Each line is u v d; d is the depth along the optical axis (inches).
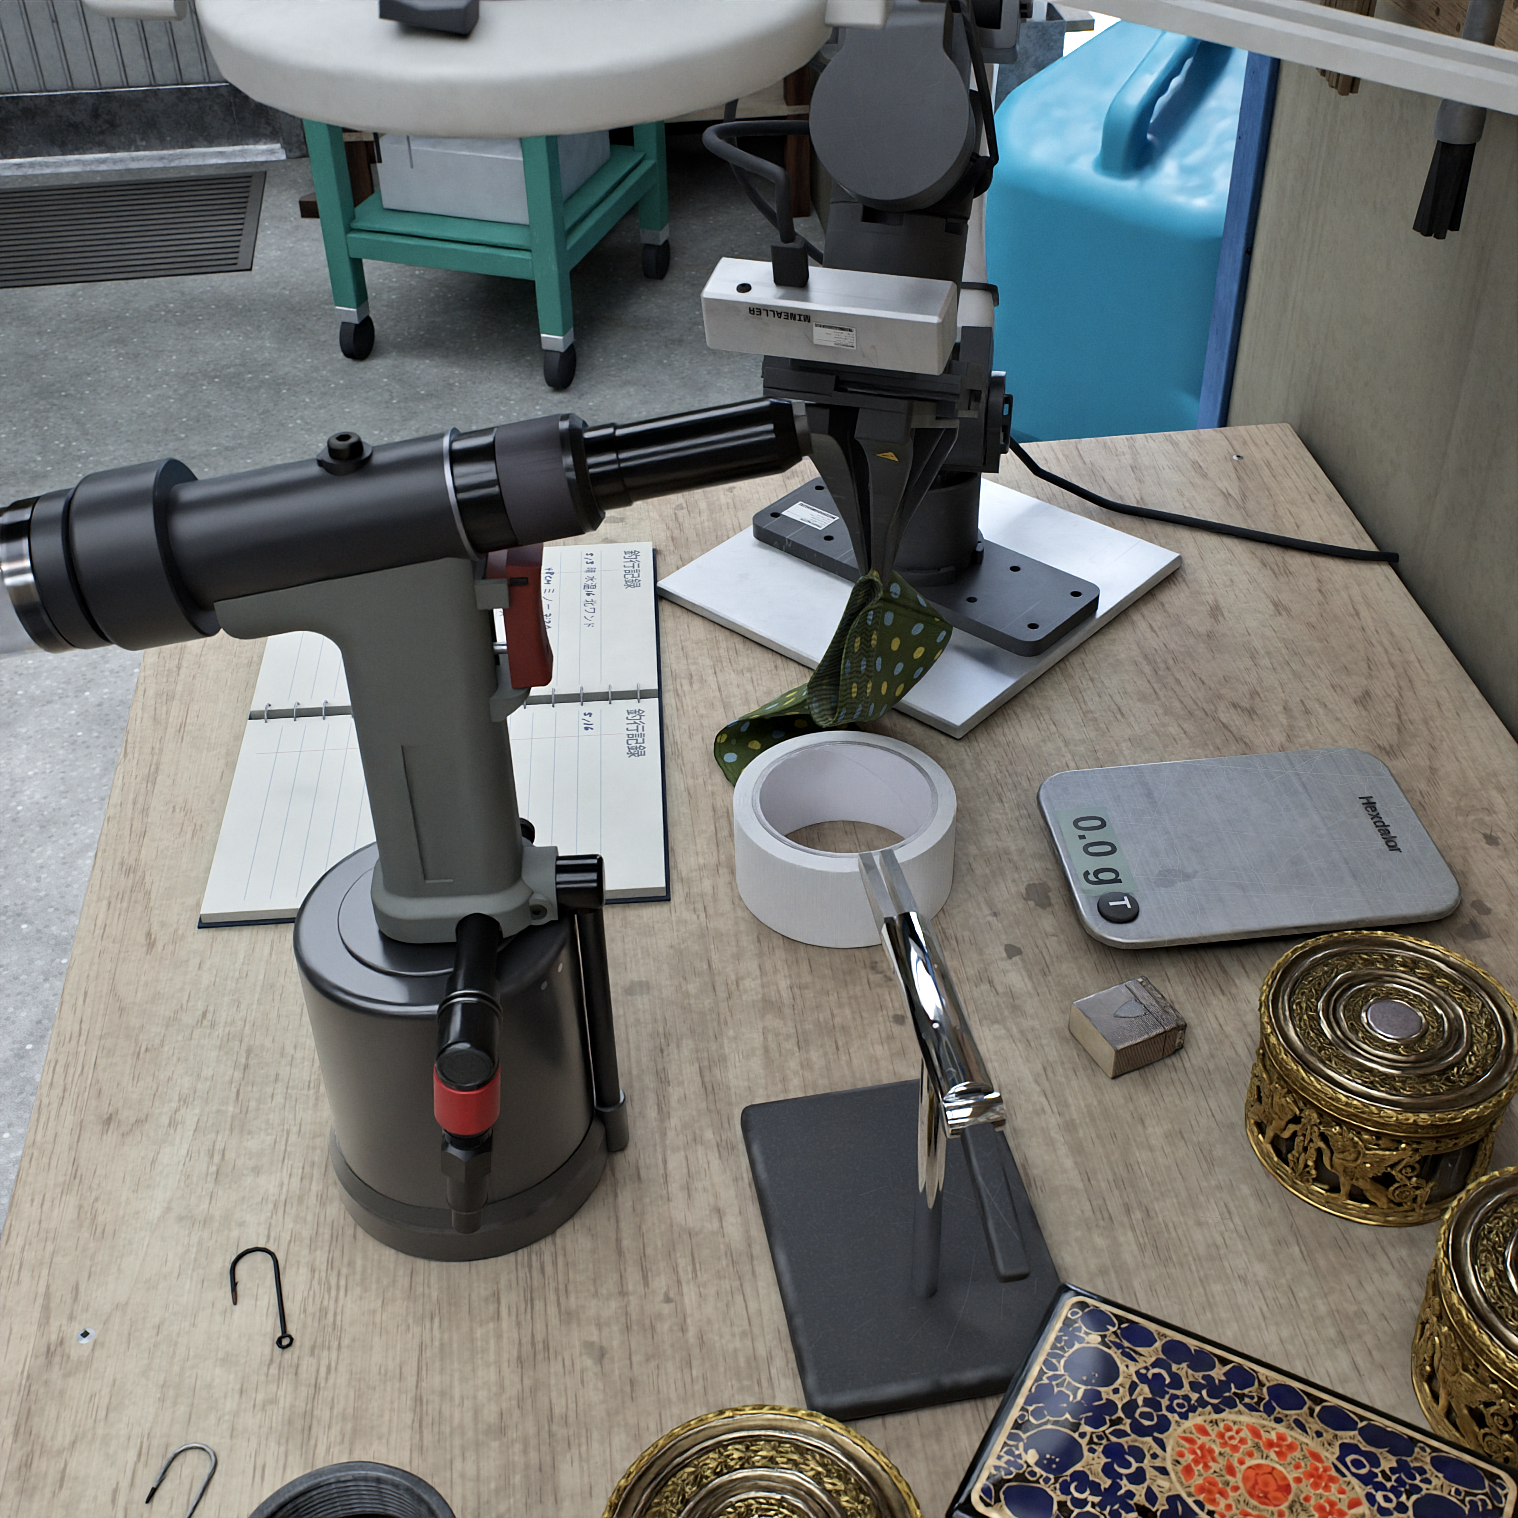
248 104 143.30
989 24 29.44
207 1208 29.14
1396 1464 19.31
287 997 32.67
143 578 22.05
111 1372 26.91
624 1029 31.89
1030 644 39.35
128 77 141.60
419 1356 26.98
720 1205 28.95
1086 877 33.55
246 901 34.19
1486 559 38.66
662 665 40.20
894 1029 31.76
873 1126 29.40
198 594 22.58
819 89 26.76
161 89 141.97
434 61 16.44
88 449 108.75
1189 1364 20.28
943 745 37.82
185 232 132.41
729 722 38.57
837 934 33.08
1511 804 36.00
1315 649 40.13
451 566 22.60
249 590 22.62
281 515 22.16
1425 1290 26.03
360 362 116.78
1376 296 42.80
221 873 34.81
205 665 40.57
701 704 39.08
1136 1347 20.46
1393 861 33.74
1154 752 37.49
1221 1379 20.12
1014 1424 19.90
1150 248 83.76
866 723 38.44
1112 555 42.55
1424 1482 19.15
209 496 22.37
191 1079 31.23
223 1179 29.58
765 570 42.39
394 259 111.53
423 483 22.02
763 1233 28.52
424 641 23.20
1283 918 32.64
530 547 23.38
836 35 29.39
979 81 28.16
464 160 109.72
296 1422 26.21
